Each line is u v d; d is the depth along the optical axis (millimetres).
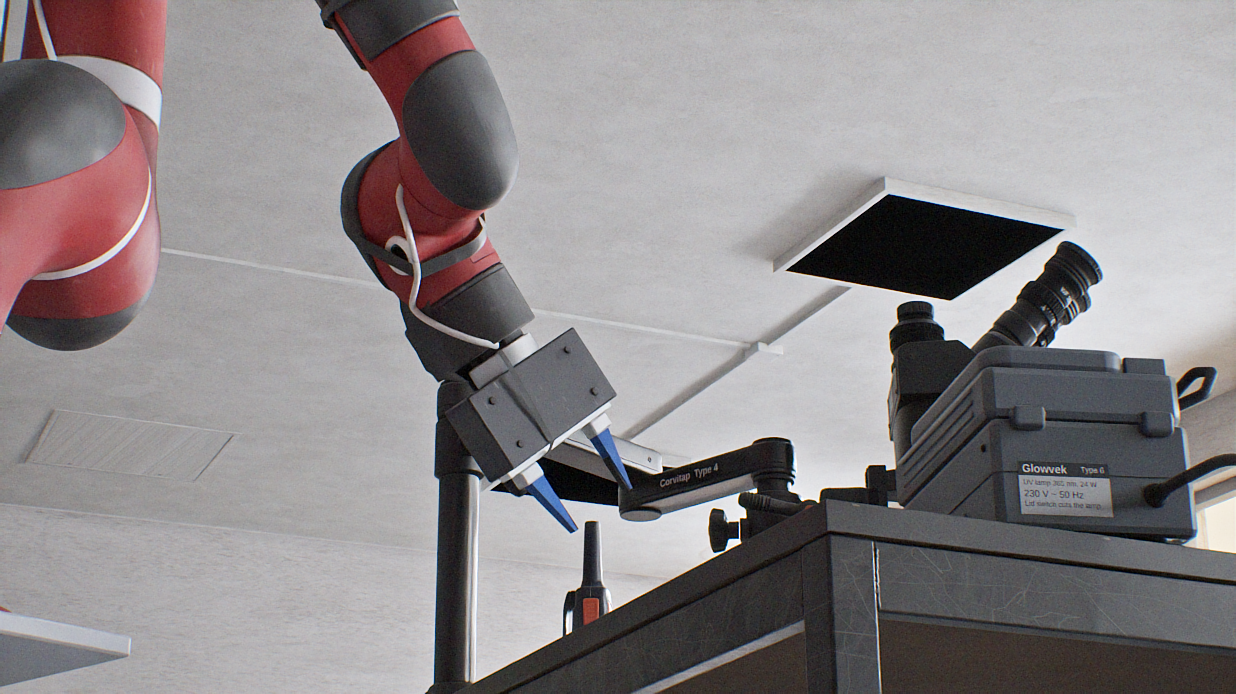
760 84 4580
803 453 7173
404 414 6752
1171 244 5441
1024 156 4933
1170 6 4261
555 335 6065
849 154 4919
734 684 1444
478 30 4345
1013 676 1421
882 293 5762
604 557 8521
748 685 1448
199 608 7914
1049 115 4729
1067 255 1795
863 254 5412
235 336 6063
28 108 1204
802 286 5710
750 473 1790
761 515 1759
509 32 4353
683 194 5131
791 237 5388
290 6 4247
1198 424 6662
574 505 7782
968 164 4974
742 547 1145
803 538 1080
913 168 4994
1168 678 1430
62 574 7733
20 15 4278
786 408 6709
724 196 5143
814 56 4458
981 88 4602
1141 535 1163
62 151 1217
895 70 4520
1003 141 4855
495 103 1444
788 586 1094
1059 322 1853
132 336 6059
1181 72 4534
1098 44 4413
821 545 1063
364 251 1546
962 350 1755
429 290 1532
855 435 6982
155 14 1504
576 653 1347
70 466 7275
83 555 7791
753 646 1138
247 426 6864
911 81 4569
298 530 8104
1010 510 1153
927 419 1311
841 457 7219
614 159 4939
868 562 1064
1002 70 4522
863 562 1063
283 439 6999
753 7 4258
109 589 7790
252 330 6017
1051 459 1168
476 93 1431
